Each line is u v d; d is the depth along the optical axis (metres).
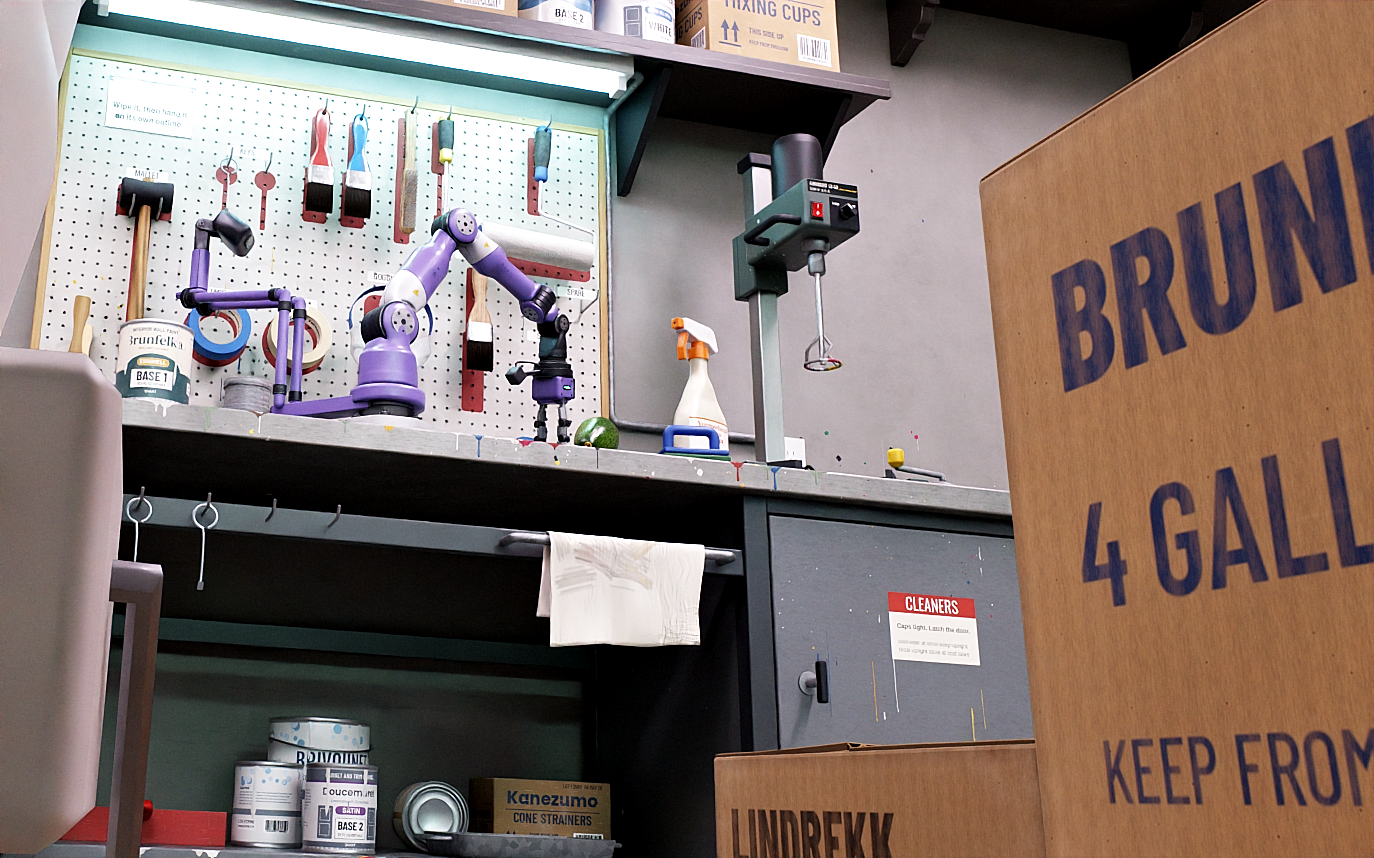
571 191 2.976
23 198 0.134
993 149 3.307
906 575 2.216
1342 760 0.286
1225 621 0.318
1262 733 0.305
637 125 2.964
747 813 0.647
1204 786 0.319
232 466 2.172
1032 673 0.378
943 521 2.264
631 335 2.942
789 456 2.939
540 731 2.657
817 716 2.113
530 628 2.709
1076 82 3.426
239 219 2.552
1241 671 0.312
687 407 2.327
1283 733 0.300
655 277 2.995
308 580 2.634
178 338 2.041
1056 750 0.366
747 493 2.192
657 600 2.056
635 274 2.985
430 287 2.330
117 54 2.815
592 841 2.139
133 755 0.133
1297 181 0.312
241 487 2.315
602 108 3.084
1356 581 0.287
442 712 2.623
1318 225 0.305
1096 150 0.375
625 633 2.023
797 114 3.073
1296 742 0.297
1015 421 0.395
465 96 3.011
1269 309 0.315
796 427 2.972
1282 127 0.317
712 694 2.220
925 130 3.276
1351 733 0.285
